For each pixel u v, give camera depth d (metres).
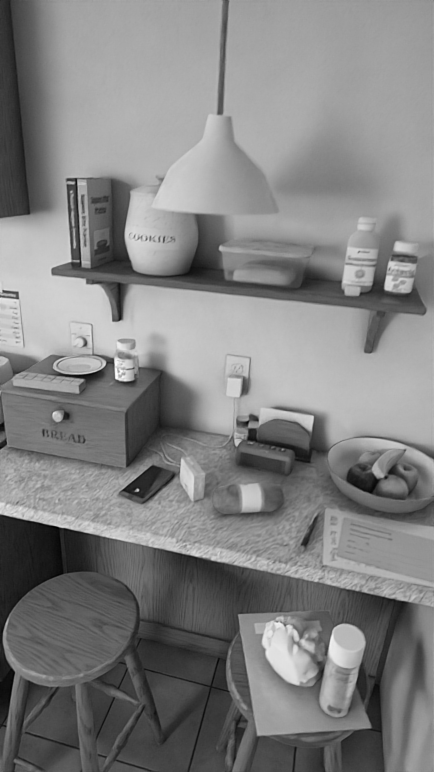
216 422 1.555
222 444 1.506
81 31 1.226
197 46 1.180
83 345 1.537
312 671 1.085
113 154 1.319
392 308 1.108
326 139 1.190
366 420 1.436
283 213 1.276
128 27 1.199
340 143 1.187
